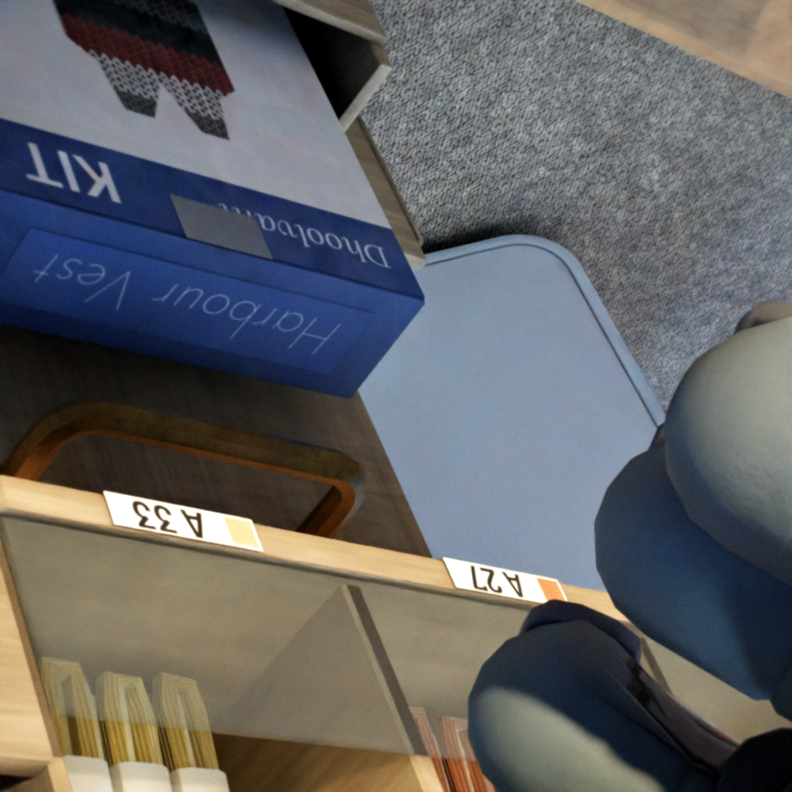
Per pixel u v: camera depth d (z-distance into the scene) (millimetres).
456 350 1388
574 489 1313
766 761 163
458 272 1436
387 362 1380
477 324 1404
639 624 157
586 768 162
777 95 1473
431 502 1304
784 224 1584
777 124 1496
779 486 132
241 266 598
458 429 1343
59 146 577
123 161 591
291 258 607
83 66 617
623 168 1474
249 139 644
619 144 1454
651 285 1583
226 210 605
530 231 1490
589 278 1552
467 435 1340
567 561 1276
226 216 603
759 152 1512
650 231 1536
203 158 619
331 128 682
